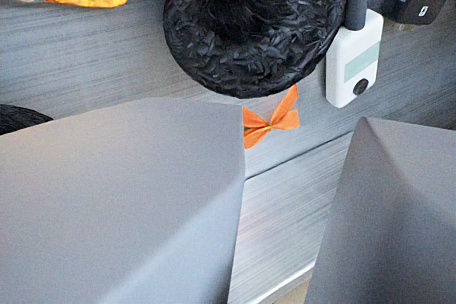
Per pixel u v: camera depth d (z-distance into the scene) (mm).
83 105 225
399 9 322
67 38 198
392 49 387
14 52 187
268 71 188
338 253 51
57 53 199
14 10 177
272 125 339
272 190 368
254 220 342
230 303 288
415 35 396
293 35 190
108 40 210
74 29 197
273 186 372
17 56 189
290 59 187
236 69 191
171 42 198
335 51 309
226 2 163
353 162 52
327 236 62
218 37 193
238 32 176
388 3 328
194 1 201
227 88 189
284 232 336
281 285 303
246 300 291
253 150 354
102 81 223
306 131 388
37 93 206
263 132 327
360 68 333
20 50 188
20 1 176
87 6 176
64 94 215
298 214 351
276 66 188
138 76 235
